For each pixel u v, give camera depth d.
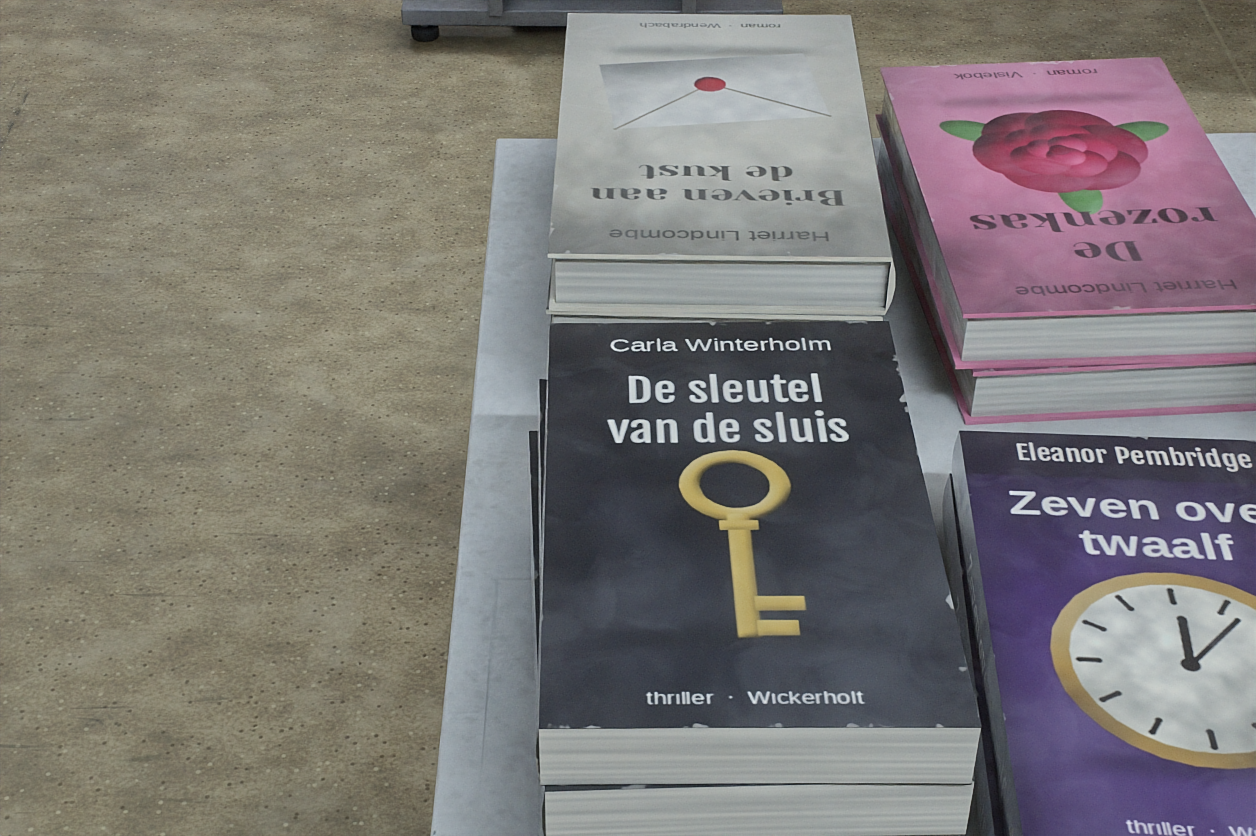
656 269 0.805
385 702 1.663
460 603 0.756
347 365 2.062
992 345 0.830
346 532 1.842
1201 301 0.822
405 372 2.052
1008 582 0.692
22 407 1.999
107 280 2.189
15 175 2.372
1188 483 0.737
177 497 1.884
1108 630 0.672
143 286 2.181
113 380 2.037
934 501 0.807
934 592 0.612
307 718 1.648
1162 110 0.956
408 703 1.662
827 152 0.865
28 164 2.393
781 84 0.917
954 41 2.677
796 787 0.582
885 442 0.674
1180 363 0.838
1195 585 0.691
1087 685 0.651
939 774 0.579
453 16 2.648
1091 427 0.849
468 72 2.603
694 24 0.967
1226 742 0.632
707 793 0.582
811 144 0.871
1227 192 0.893
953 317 0.848
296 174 2.383
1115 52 2.647
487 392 0.868
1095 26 2.710
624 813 0.586
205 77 2.582
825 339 0.724
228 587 1.780
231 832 1.550
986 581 0.692
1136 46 2.660
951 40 2.680
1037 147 0.928
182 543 1.829
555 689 0.576
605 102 0.902
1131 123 0.946
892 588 0.613
